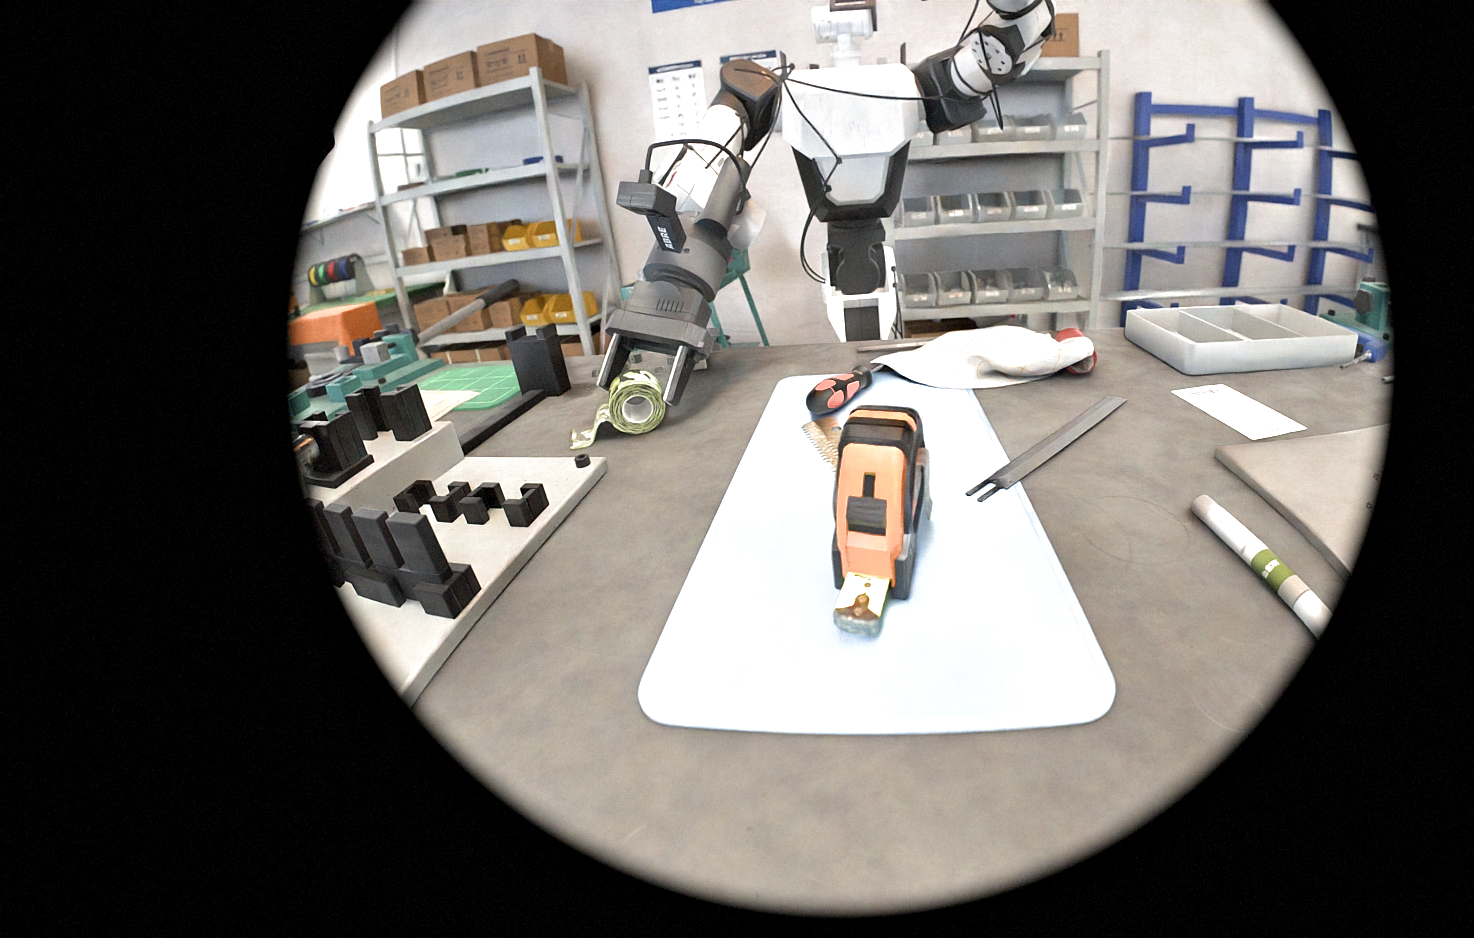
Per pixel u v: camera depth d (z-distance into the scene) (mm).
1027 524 319
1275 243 2271
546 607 275
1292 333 538
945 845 151
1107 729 186
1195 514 310
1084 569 278
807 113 891
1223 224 2497
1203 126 2340
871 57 2353
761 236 2679
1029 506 337
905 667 226
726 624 259
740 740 198
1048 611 249
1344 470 309
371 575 248
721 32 2346
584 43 2384
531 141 2566
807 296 2776
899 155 966
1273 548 267
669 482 406
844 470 266
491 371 733
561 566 311
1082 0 2192
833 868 146
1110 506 331
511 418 545
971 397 518
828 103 883
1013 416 474
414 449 376
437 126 2499
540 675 229
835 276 1121
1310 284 2502
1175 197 2072
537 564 313
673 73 2420
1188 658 210
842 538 263
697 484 400
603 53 2399
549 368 603
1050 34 705
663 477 414
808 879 142
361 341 736
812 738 197
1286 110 2257
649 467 431
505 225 2524
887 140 921
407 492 344
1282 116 2248
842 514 261
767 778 181
